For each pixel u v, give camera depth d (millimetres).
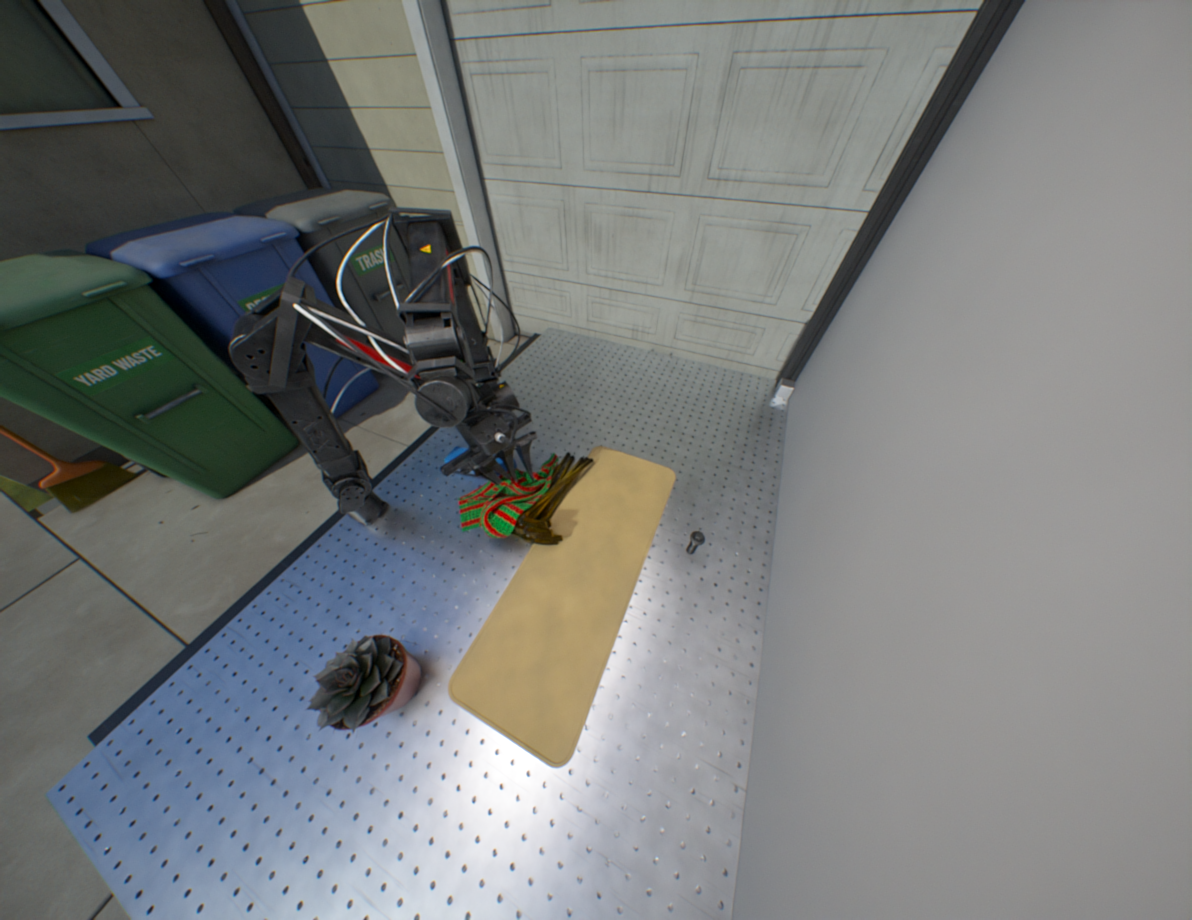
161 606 1385
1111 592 149
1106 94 240
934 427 299
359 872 357
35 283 1081
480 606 539
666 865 359
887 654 262
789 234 1591
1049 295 231
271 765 415
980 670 191
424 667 484
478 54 1570
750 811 372
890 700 244
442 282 443
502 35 1486
